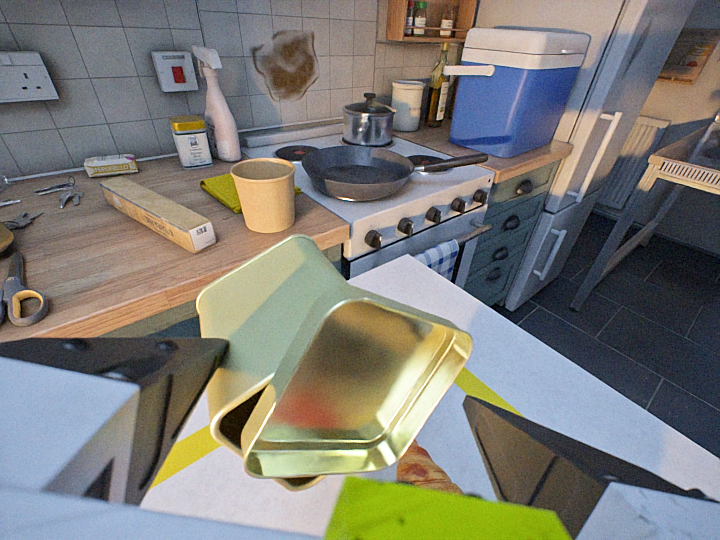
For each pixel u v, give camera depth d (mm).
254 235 634
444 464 368
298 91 1108
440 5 1308
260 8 927
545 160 1163
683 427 1340
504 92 1005
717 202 2320
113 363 69
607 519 69
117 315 473
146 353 81
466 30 1353
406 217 815
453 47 1454
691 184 1314
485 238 1230
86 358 68
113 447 54
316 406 117
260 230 639
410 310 109
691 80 2191
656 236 2632
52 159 803
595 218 2839
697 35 2122
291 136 1126
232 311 138
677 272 2236
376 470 133
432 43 1377
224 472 350
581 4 1122
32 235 597
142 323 526
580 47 1052
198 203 729
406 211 804
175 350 90
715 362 1621
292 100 1110
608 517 69
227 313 138
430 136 1266
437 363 136
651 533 61
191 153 865
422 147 1157
